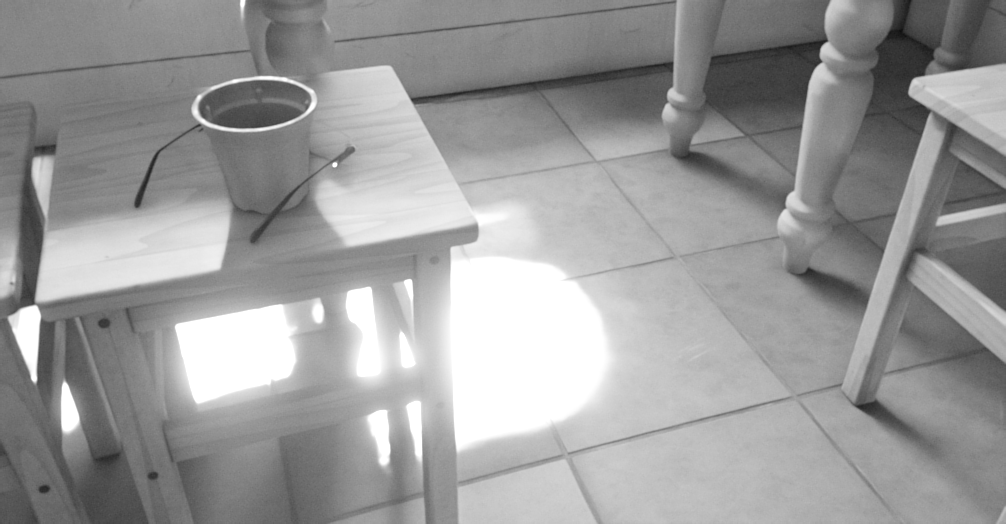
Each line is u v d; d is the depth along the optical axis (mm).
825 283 1404
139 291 651
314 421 818
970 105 906
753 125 1835
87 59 1649
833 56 1206
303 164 721
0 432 720
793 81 2010
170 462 781
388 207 738
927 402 1197
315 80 934
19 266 678
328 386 813
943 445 1136
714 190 1626
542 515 1035
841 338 1299
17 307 649
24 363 718
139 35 1656
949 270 1007
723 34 2086
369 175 779
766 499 1061
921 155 990
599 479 1079
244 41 1725
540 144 1759
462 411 1165
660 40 2037
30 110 869
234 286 676
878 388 1180
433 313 783
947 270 1007
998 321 941
